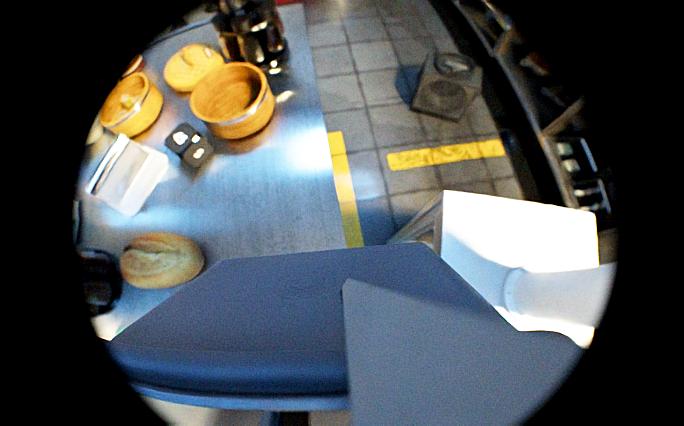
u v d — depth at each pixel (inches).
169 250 13.42
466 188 50.31
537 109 46.17
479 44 60.93
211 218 16.64
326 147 17.82
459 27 62.47
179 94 19.36
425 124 54.02
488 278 17.35
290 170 17.42
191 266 14.26
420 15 63.44
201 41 21.00
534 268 17.06
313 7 64.59
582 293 10.62
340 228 16.38
